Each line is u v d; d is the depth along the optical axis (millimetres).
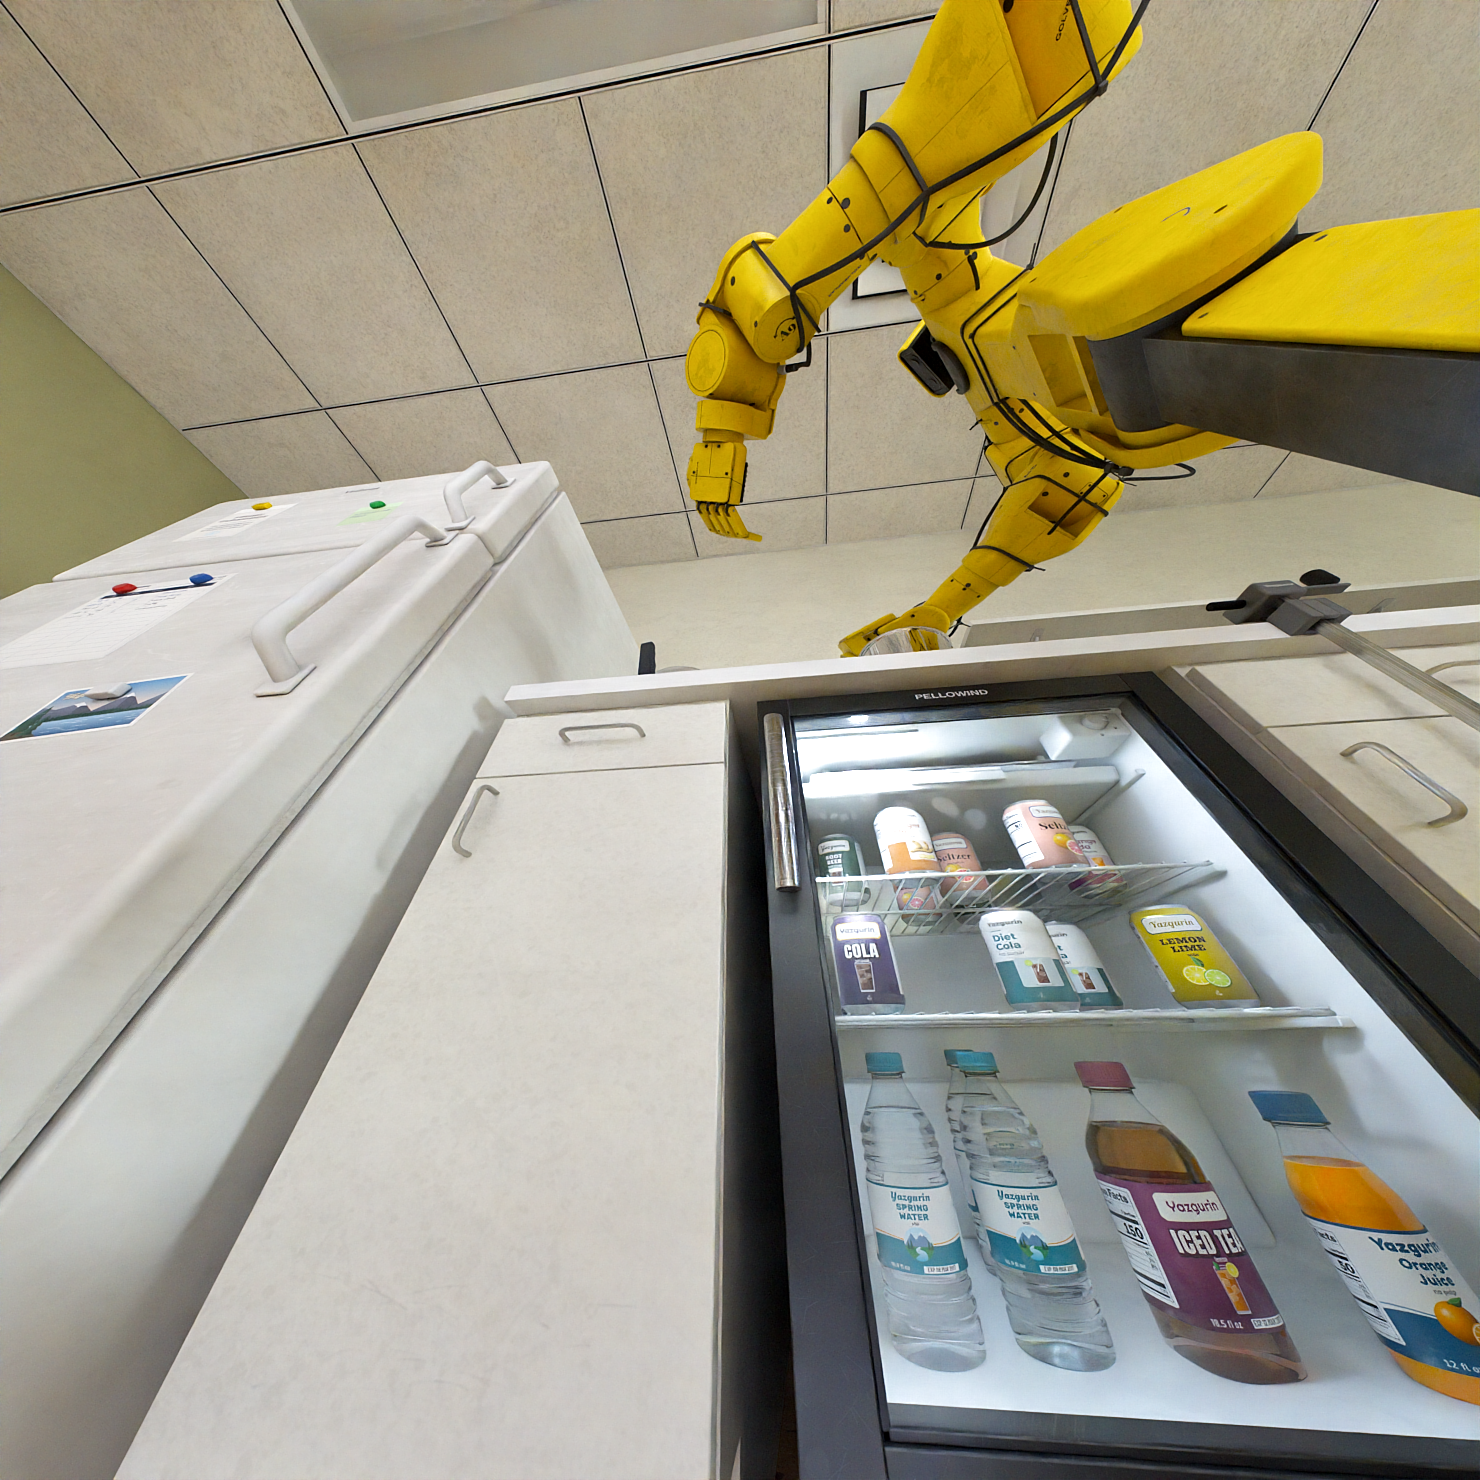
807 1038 369
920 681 669
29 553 1452
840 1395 251
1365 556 1722
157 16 1111
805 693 690
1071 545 691
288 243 1427
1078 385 586
